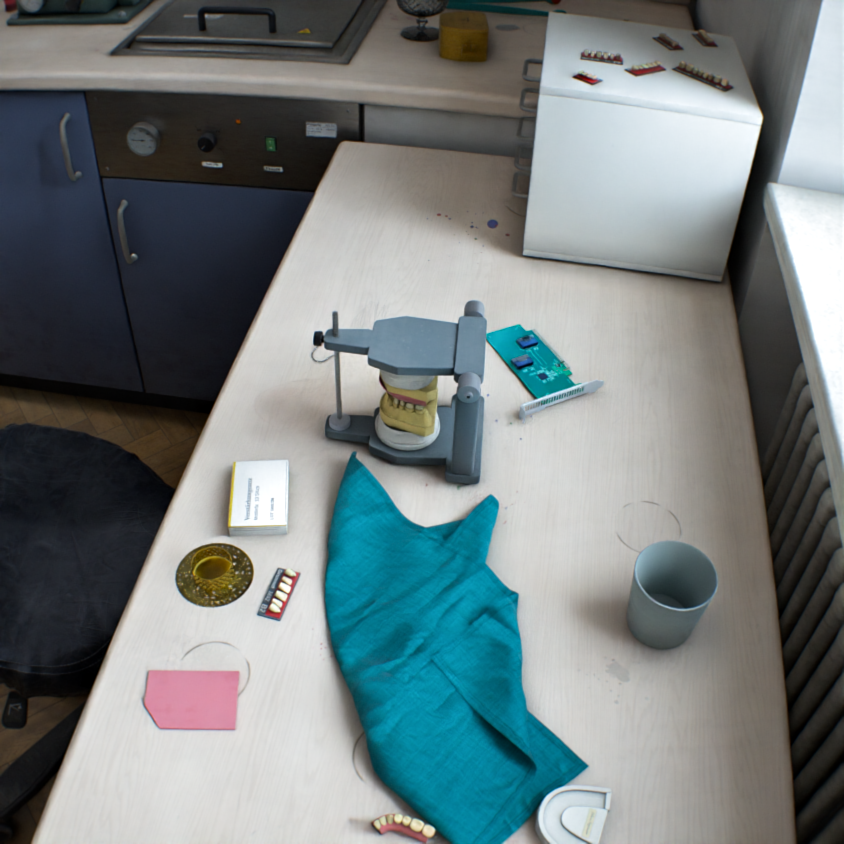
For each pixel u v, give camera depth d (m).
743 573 0.913
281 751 0.765
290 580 0.891
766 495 1.254
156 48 1.609
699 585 0.849
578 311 1.220
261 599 0.880
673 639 0.832
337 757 0.763
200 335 1.966
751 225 1.278
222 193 1.710
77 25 1.739
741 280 1.312
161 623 0.855
